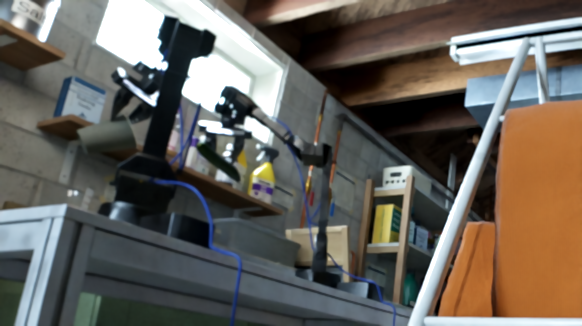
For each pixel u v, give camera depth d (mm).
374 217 2935
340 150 2618
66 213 507
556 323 254
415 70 2818
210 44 854
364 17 2463
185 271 668
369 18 2471
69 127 1224
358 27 2481
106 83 1409
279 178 2185
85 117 1267
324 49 2515
